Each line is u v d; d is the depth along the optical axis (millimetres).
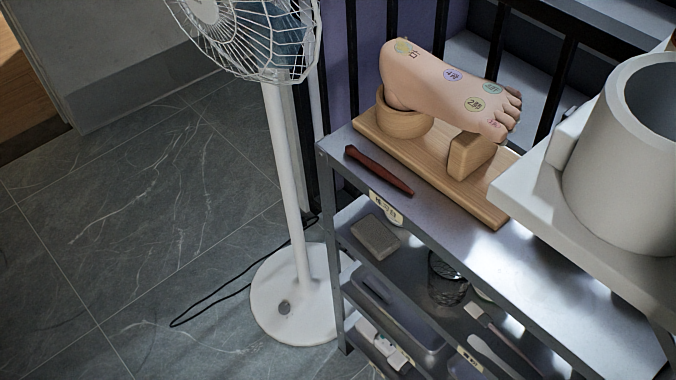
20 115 2242
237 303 1689
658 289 417
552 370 934
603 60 1554
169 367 1578
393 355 1397
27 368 1597
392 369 1411
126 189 1982
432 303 1018
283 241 1816
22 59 2461
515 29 1726
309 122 1567
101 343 1633
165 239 1844
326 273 1691
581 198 443
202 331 1640
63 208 1944
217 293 1713
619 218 420
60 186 2005
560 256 810
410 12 1635
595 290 775
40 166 2069
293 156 1694
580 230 452
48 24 1818
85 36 1913
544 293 776
